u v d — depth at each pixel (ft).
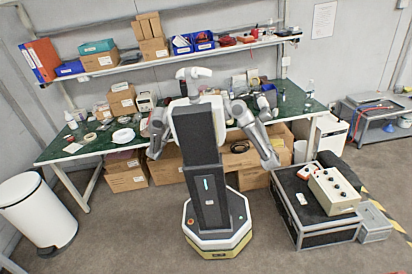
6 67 6.842
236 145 6.356
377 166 7.098
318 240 5.095
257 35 6.493
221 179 4.171
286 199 5.500
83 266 5.794
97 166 8.602
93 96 7.657
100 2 6.146
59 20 6.287
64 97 7.572
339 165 6.130
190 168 4.021
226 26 6.823
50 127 8.154
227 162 6.073
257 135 4.131
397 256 4.862
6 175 6.794
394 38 7.533
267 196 6.797
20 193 5.221
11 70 6.907
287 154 6.149
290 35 6.238
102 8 6.232
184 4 6.380
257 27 6.925
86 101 7.733
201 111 3.399
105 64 6.108
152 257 5.729
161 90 7.786
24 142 7.712
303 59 7.650
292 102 6.216
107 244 6.237
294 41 6.262
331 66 7.894
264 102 5.105
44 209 5.698
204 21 6.685
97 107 7.310
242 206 5.651
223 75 7.701
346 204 4.709
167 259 5.626
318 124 7.149
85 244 6.339
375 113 7.124
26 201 5.301
